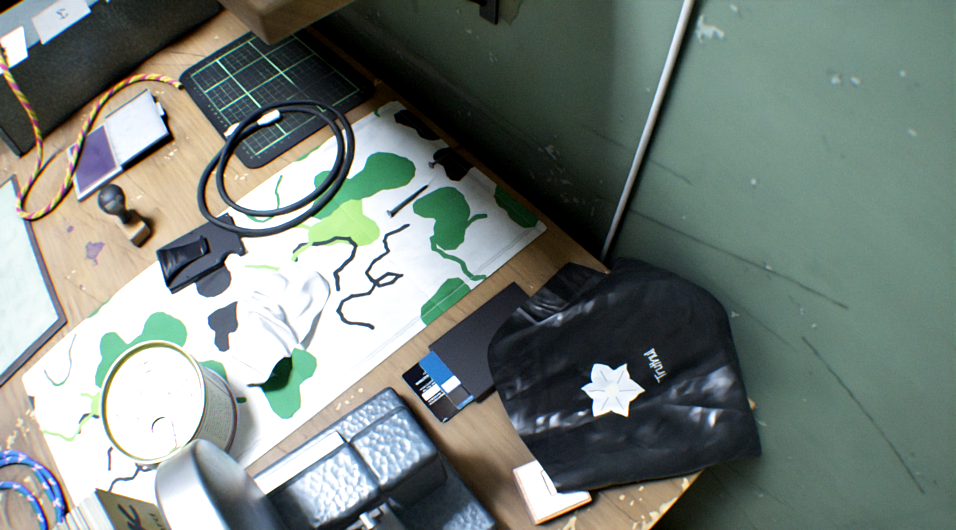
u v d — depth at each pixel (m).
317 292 0.500
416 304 0.500
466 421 0.451
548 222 0.544
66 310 0.492
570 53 0.409
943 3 0.177
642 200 0.456
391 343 0.482
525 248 0.530
